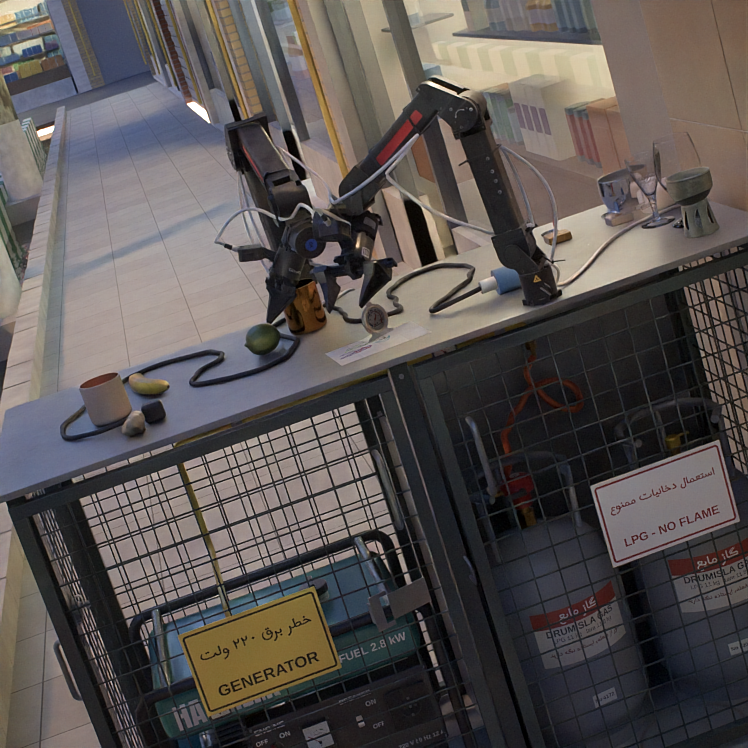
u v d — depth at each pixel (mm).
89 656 2883
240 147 3180
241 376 3003
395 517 2836
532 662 3002
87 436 2912
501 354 3512
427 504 2883
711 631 3057
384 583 3153
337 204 2934
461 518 2902
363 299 2830
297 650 2897
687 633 3231
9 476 2836
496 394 3531
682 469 2956
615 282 2852
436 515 2921
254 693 2901
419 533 3453
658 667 3497
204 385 3030
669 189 2962
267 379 2934
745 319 3146
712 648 3220
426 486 2905
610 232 3219
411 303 3157
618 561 2974
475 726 3494
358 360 2868
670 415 3618
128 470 2768
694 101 3303
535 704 3211
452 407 3519
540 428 3568
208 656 2868
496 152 2808
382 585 3144
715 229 2971
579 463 3604
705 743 3099
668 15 3280
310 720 3083
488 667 3009
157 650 3178
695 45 3191
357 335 3044
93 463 2753
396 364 2812
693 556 3160
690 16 3164
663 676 3454
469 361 2837
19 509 2749
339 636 3071
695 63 3225
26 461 2899
